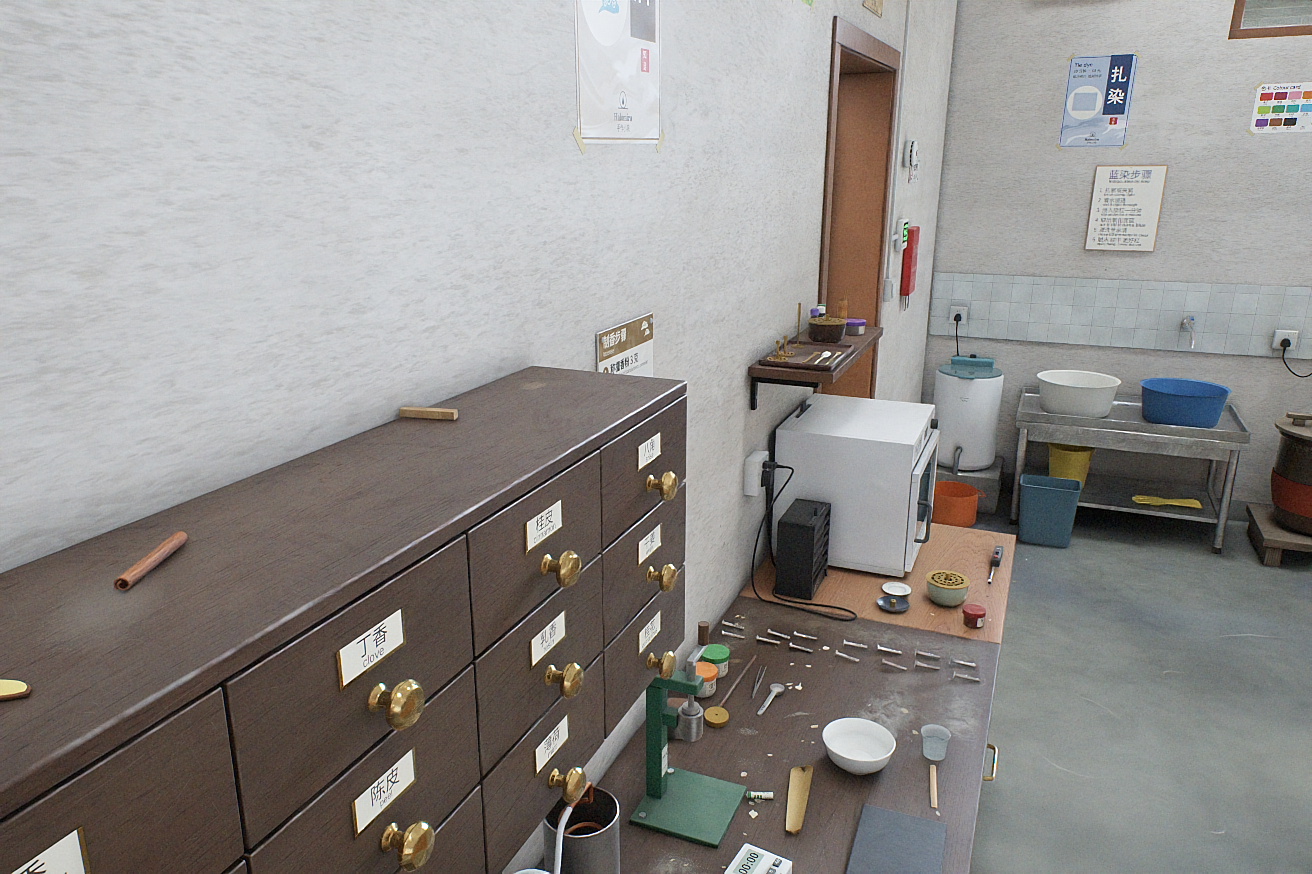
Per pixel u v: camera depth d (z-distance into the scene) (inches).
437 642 28.21
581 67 50.34
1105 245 188.07
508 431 37.09
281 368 33.04
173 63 27.93
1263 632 148.25
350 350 36.17
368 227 36.34
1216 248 181.37
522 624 32.96
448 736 29.39
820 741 67.54
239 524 27.84
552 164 48.68
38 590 23.74
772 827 59.01
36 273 24.92
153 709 19.17
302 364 33.94
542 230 48.49
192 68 28.53
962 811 60.57
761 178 82.16
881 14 120.35
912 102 151.98
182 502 29.88
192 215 29.05
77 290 25.98
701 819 59.22
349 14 34.24
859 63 120.73
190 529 27.49
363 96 35.33
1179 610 155.00
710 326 74.23
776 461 94.27
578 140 50.89
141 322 27.85
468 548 29.28
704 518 78.28
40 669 20.17
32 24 24.21
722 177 72.86
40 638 21.43
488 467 32.85
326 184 34.06
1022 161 190.07
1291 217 175.67
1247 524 190.73
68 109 25.25
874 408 100.86
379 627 25.50
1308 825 106.46
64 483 26.26
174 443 29.36
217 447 30.88
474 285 43.36
